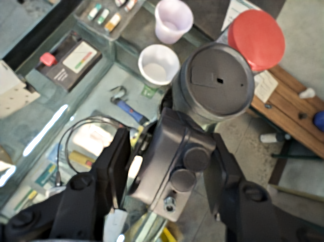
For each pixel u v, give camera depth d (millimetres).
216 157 86
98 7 387
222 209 79
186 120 131
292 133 1104
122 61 890
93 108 847
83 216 58
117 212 328
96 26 391
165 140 94
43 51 385
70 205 61
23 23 1210
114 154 86
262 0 532
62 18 387
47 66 351
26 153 1111
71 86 342
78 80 352
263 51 286
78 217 57
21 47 358
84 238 51
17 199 525
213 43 207
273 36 297
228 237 74
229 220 75
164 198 98
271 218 59
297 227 62
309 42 982
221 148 91
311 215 1130
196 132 96
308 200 1277
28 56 359
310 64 1085
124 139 98
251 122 1566
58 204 67
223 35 477
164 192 97
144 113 906
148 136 116
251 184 73
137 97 908
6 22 1184
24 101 324
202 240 1315
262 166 1533
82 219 57
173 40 414
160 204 99
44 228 61
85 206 61
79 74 344
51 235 52
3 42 1163
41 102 1172
